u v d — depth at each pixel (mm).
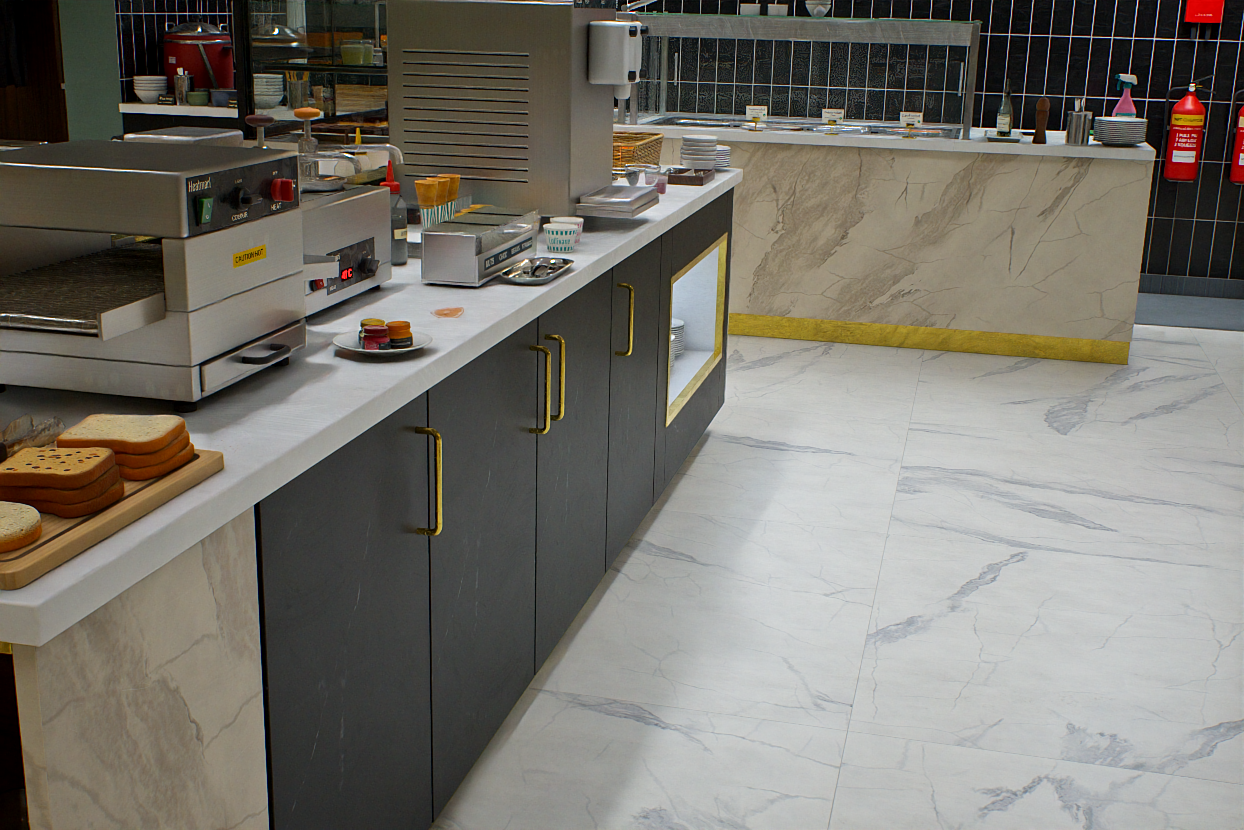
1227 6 7301
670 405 4153
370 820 2118
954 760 2849
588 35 3322
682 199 4000
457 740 2478
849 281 6324
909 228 6203
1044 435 5074
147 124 6930
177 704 1544
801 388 5619
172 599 1514
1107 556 3950
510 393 2596
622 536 3605
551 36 3212
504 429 2580
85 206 1777
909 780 2771
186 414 1833
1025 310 6177
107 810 1429
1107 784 2775
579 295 2999
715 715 3006
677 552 3898
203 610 1580
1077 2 7462
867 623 3477
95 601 1339
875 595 3645
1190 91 7337
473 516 2455
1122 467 4735
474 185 3345
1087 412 5383
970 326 6250
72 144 2027
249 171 1898
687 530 4063
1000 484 4532
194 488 1559
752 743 2895
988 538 4062
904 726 2980
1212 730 2997
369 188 2592
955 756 2865
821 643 3360
